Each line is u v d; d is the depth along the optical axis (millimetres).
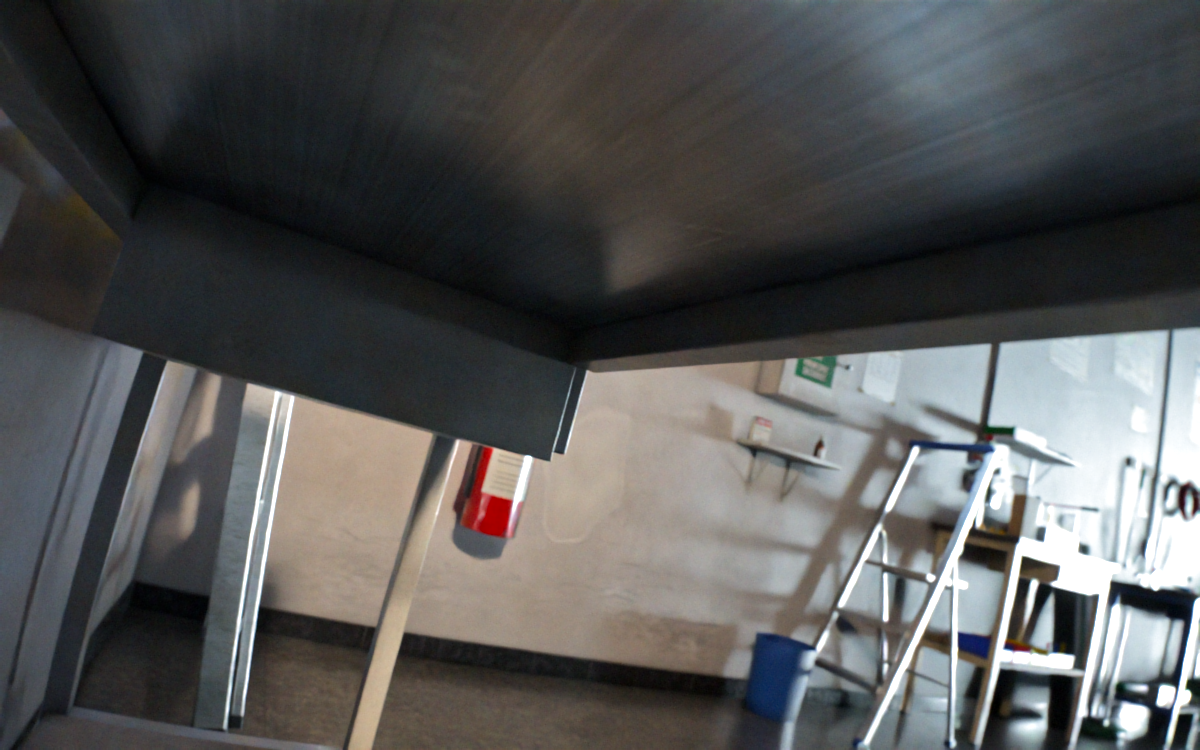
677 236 357
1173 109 165
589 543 2394
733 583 2642
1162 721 3943
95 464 1009
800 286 371
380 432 2113
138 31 274
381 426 2115
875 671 2950
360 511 2078
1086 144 193
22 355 586
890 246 302
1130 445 3971
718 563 2617
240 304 534
